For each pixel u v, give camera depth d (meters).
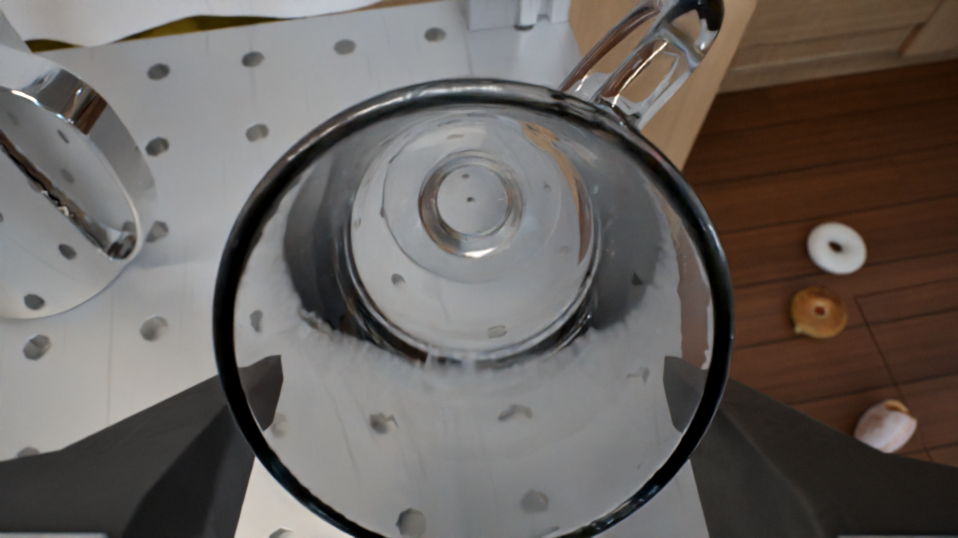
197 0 0.410
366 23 0.417
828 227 1.168
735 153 1.266
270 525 0.291
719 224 1.200
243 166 0.371
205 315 0.333
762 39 1.145
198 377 0.319
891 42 1.240
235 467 0.116
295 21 0.417
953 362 1.091
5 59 0.220
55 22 0.396
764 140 1.279
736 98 1.323
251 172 0.369
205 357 0.324
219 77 0.398
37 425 0.309
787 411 0.109
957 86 1.337
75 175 0.291
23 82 0.218
